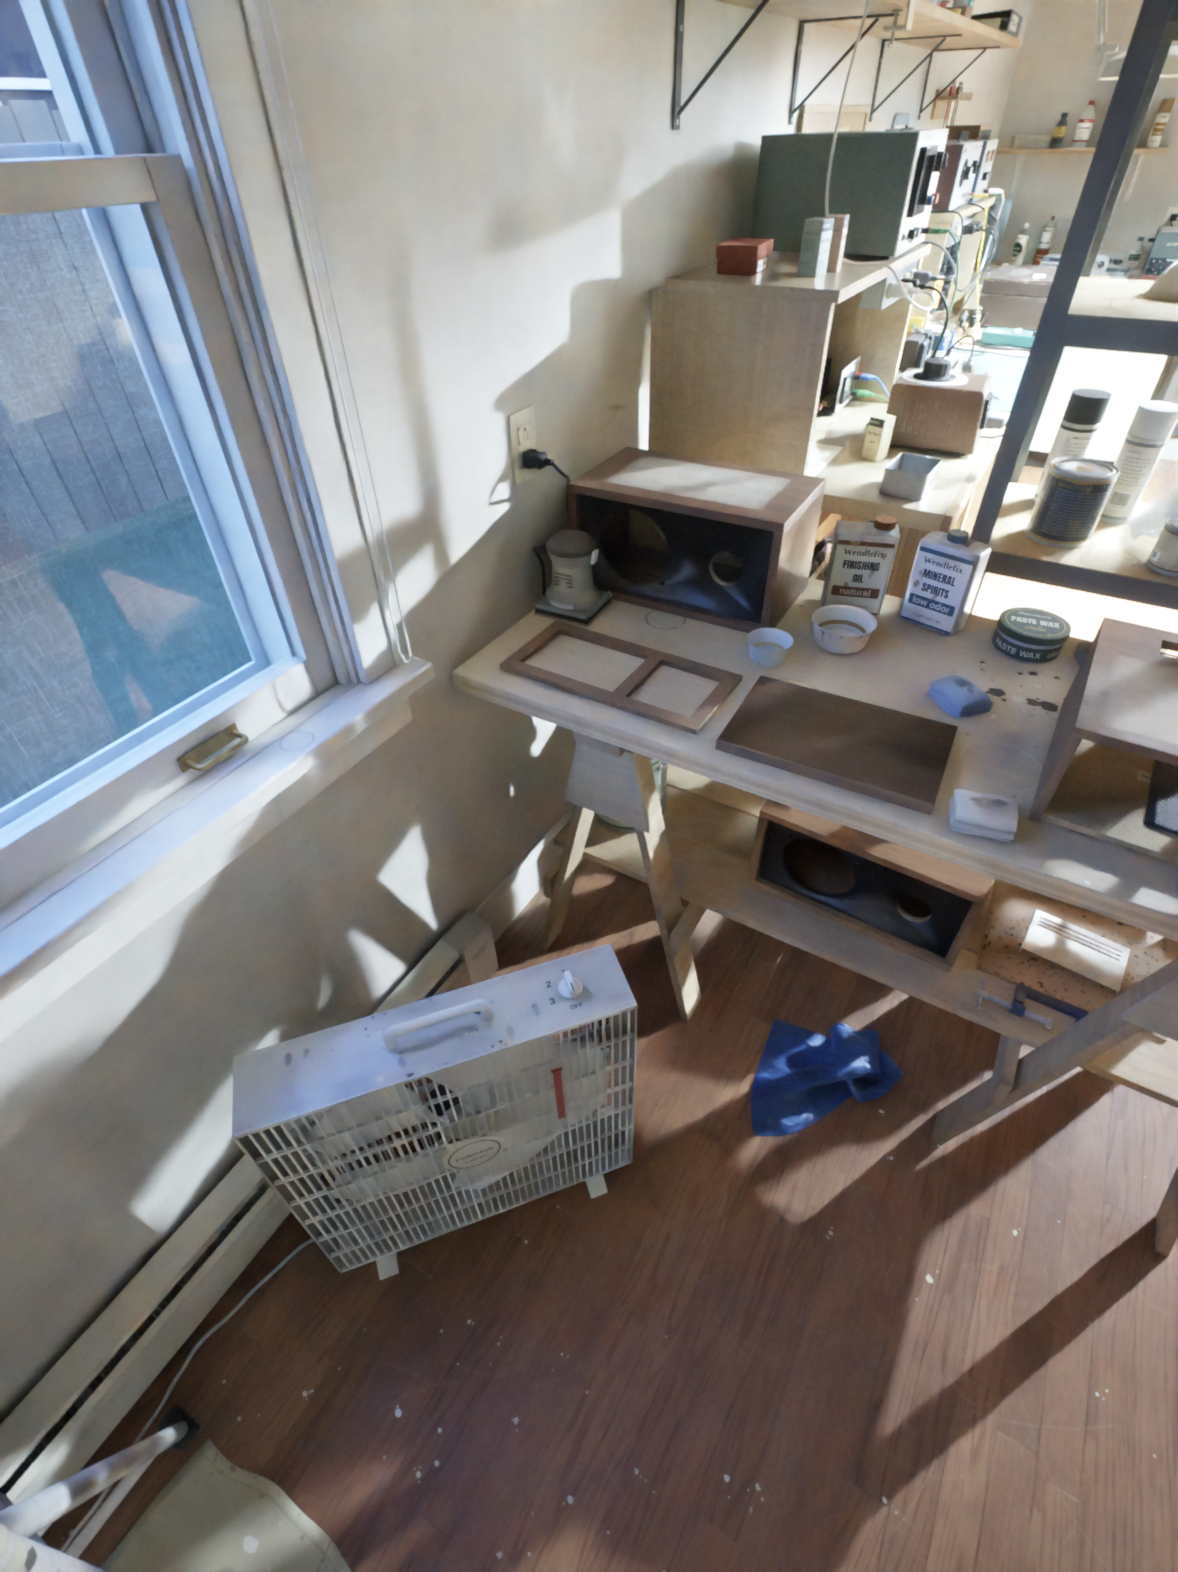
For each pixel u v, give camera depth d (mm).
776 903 1477
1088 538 1325
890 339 1858
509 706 1220
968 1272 1259
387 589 1115
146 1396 1155
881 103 2142
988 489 1273
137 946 942
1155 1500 1048
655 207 1390
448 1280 1264
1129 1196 1342
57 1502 539
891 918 1372
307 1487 1074
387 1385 1160
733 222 1670
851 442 1722
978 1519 1037
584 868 1959
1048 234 3803
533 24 1005
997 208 3803
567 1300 1239
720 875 1534
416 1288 1256
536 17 1005
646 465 1384
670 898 1451
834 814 1004
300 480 925
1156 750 827
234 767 982
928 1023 1605
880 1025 1604
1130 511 1385
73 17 659
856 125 2079
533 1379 1162
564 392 1335
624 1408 1134
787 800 1032
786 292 1320
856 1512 1045
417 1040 994
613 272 1344
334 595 1031
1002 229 3852
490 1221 1331
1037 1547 1016
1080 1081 1503
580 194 1198
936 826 955
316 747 1013
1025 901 1463
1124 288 1237
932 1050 1559
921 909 1439
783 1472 1077
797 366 1382
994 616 2901
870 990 1669
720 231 1633
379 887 1342
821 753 1040
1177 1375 1151
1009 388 2026
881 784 989
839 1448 1095
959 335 2515
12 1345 976
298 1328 1217
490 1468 1086
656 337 1481
